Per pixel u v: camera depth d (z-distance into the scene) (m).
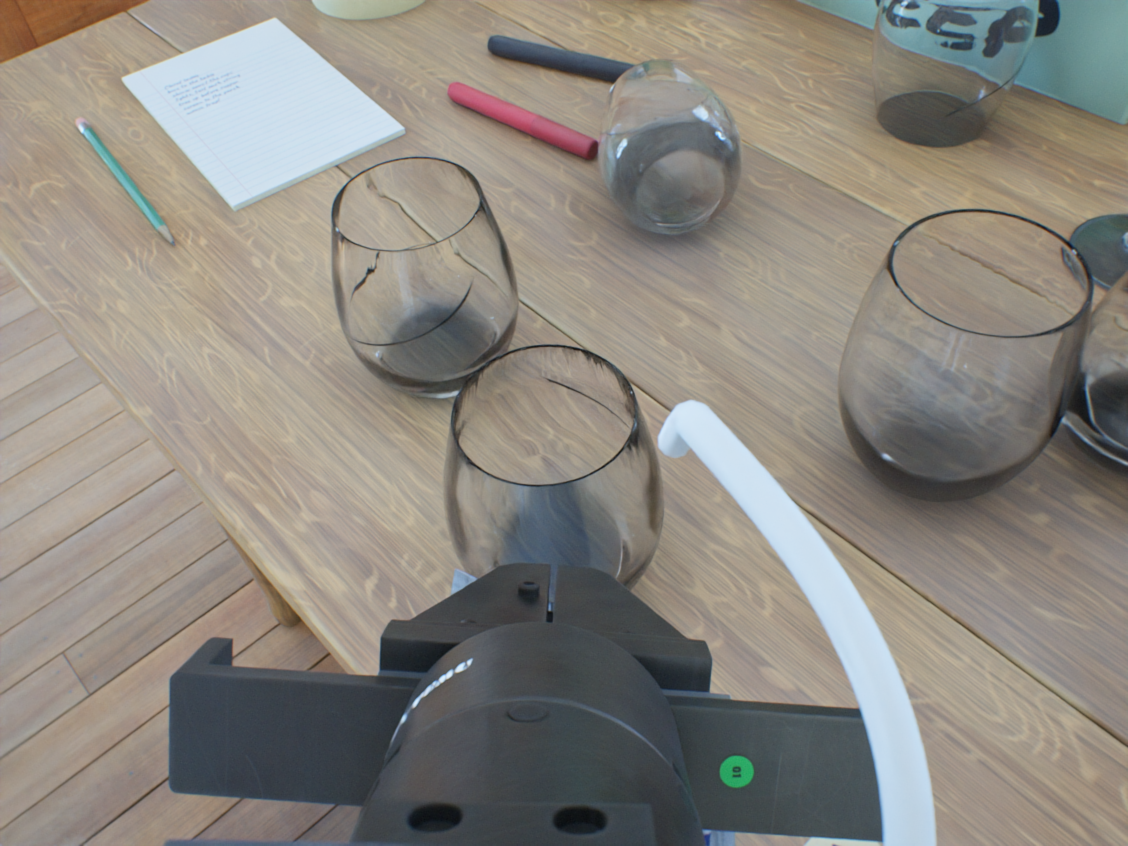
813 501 0.465
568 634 0.192
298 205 0.636
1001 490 0.462
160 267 0.606
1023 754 0.384
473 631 0.217
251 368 0.546
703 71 0.704
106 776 1.183
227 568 1.359
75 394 1.590
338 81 0.719
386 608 0.444
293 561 0.463
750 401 0.507
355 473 0.494
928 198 0.599
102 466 1.490
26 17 2.099
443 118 0.688
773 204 0.605
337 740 0.202
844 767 0.200
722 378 0.518
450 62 0.734
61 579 1.366
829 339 0.531
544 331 0.549
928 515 0.456
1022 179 0.605
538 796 0.130
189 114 0.704
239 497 0.489
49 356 1.650
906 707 0.108
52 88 0.748
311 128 0.683
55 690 1.259
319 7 0.796
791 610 0.430
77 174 0.674
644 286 0.567
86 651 1.292
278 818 1.137
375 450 0.503
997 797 0.375
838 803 0.201
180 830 1.136
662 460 0.487
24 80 0.758
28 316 1.717
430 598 0.446
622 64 0.691
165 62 0.753
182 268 0.604
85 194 0.659
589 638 0.193
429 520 0.473
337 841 1.117
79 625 1.317
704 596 0.437
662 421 0.502
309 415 0.521
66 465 1.496
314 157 0.661
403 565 0.458
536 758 0.140
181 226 0.630
